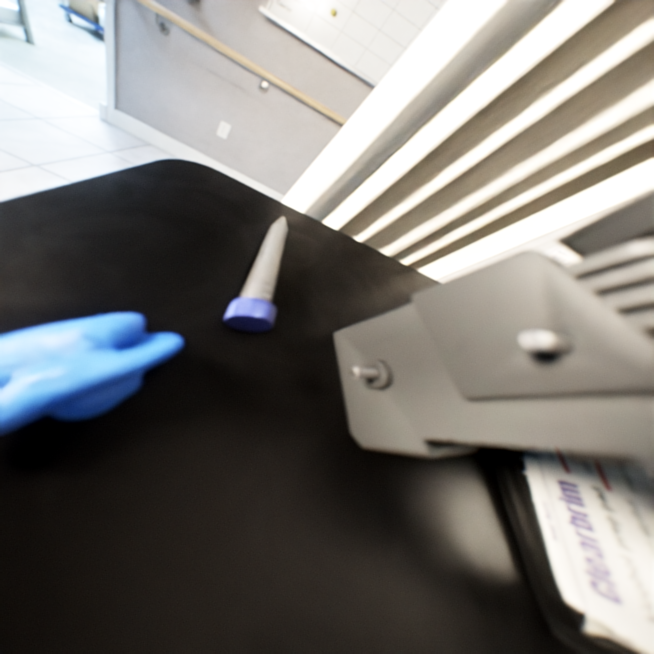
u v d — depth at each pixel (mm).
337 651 62
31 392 57
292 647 59
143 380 84
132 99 1545
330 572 71
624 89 246
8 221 102
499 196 355
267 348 113
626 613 78
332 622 65
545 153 290
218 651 55
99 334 69
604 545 88
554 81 251
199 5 1138
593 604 83
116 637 51
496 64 265
